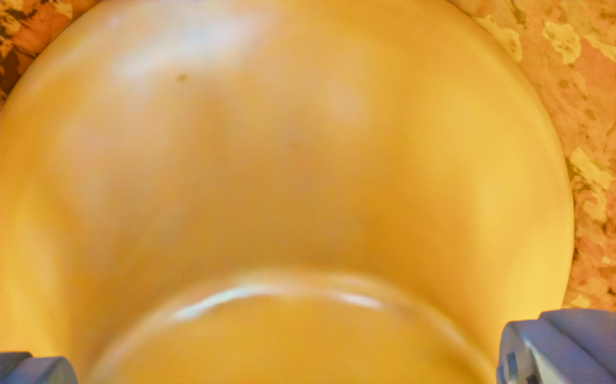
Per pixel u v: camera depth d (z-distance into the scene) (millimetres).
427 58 137
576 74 150
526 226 143
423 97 134
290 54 131
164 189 119
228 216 111
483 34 144
